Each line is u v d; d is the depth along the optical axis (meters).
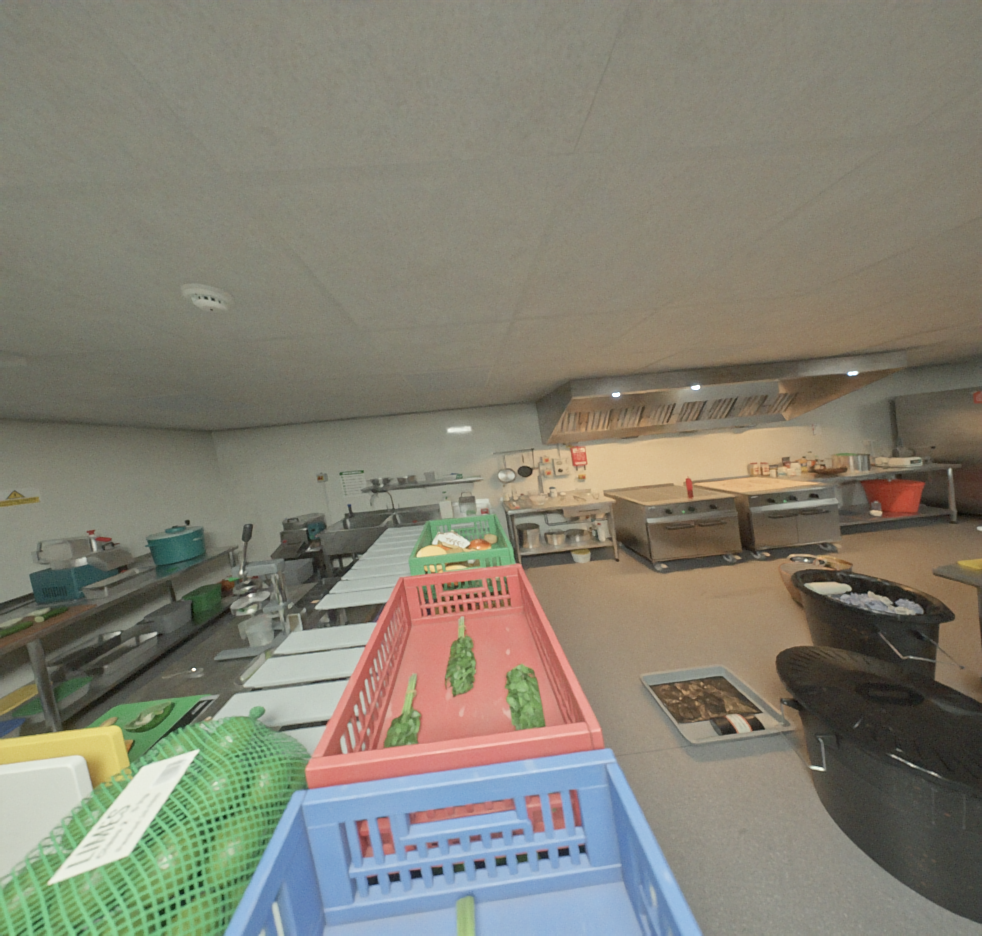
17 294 0.675
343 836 0.250
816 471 3.186
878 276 1.009
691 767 1.129
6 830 0.364
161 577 1.949
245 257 0.626
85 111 0.354
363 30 0.309
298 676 0.554
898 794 0.770
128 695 1.786
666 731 1.271
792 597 2.121
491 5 0.300
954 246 0.860
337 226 0.566
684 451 3.525
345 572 3.017
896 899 0.782
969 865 0.720
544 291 0.892
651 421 3.277
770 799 1.012
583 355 1.650
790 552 2.821
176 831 0.247
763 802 1.006
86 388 1.392
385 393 2.163
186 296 0.714
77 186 0.442
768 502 2.686
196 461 3.035
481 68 0.350
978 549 2.542
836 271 0.944
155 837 0.241
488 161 0.465
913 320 1.584
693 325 1.327
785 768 1.096
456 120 0.403
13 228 0.503
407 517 3.311
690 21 0.326
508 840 0.255
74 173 0.424
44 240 0.534
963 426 3.091
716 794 1.039
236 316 0.866
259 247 0.602
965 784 0.673
